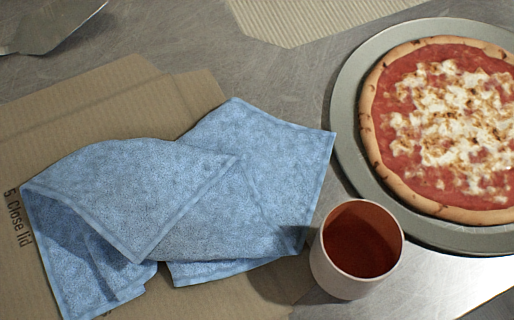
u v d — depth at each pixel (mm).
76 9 727
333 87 685
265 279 583
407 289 582
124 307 569
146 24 742
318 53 722
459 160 638
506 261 597
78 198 562
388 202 620
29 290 576
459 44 713
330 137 649
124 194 572
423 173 629
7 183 631
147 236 557
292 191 626
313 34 734
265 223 593
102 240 586
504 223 604
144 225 560
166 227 564
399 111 669
